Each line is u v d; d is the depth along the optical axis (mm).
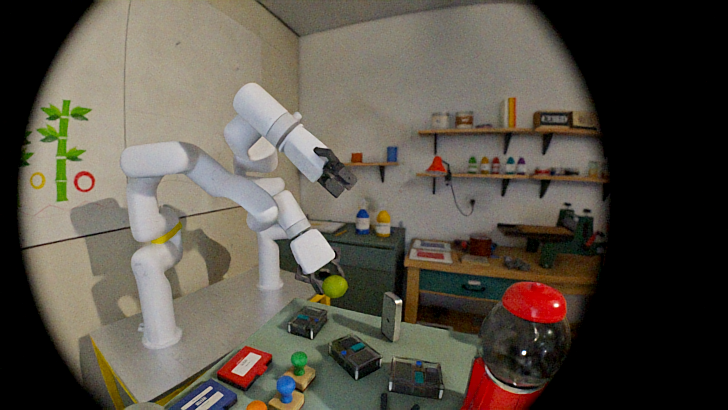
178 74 1241
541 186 1609
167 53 1171
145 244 1149
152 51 1100
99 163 944
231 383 494
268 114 511
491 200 1786
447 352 585
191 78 1315
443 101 1853
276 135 517
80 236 891
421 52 1874
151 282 715
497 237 1792
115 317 1016
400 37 1924
